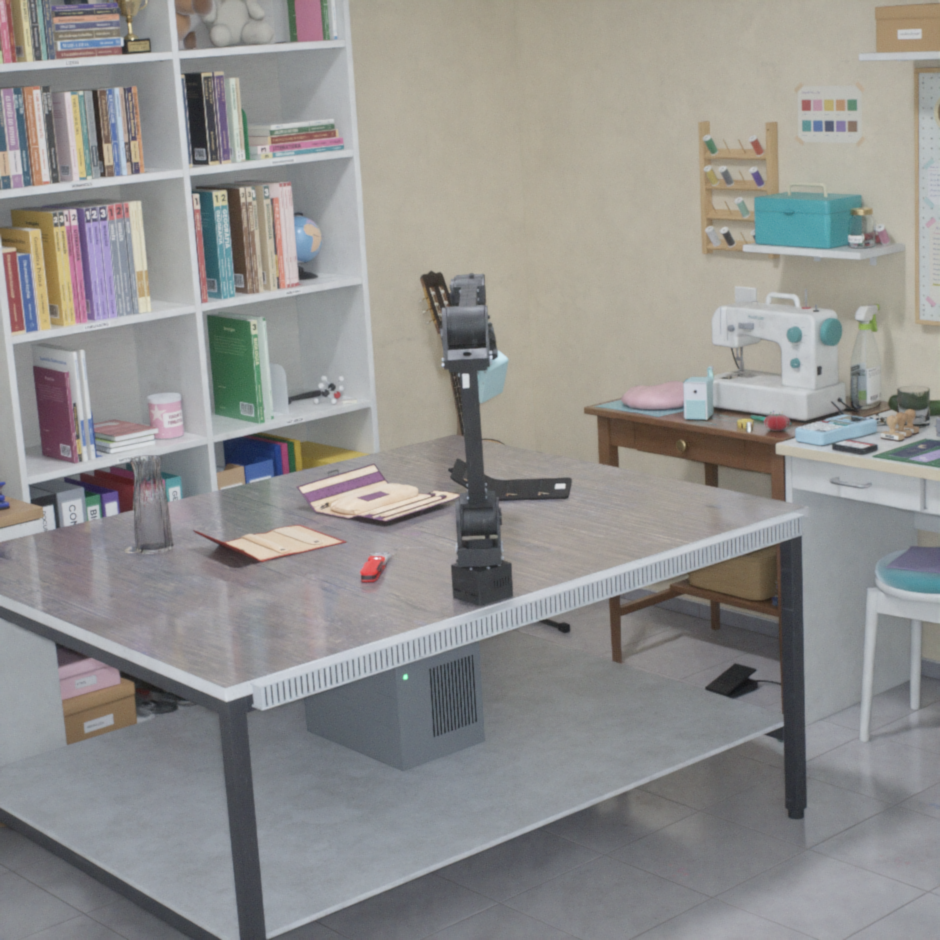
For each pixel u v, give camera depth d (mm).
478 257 5970
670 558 3926
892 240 5044
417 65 5707
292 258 5126
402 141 5709
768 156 5257
